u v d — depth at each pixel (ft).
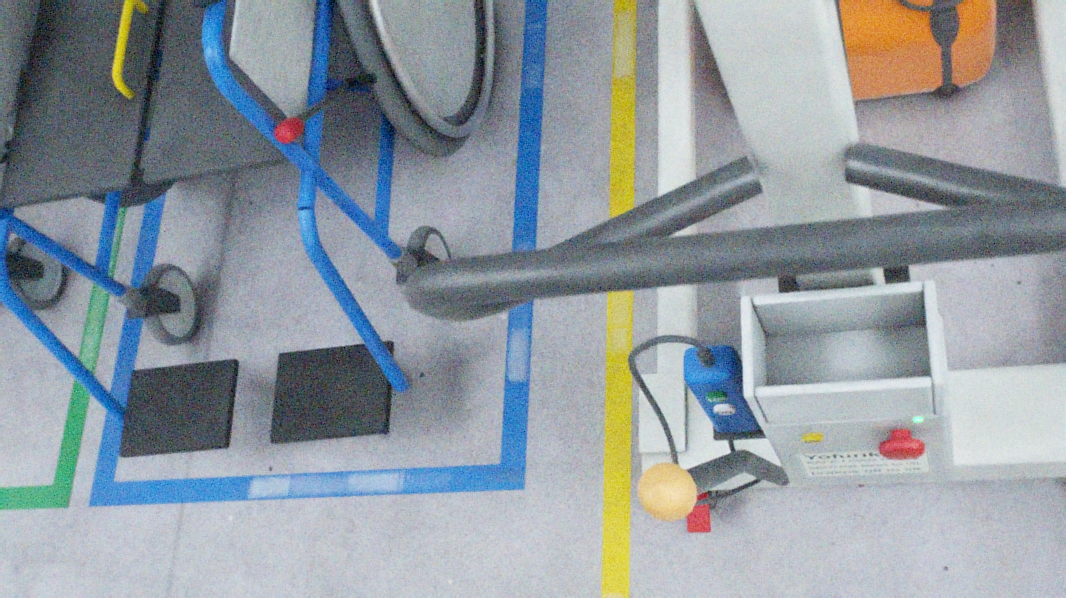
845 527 5.345
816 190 2.551
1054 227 1.782
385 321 6.493
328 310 6.633
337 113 7.156
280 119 5.104
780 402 2.994
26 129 5.552
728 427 3.535
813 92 2.167
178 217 7.222
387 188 5.780
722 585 5.411
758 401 3.000
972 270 5.617
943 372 3.110
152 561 6.361
